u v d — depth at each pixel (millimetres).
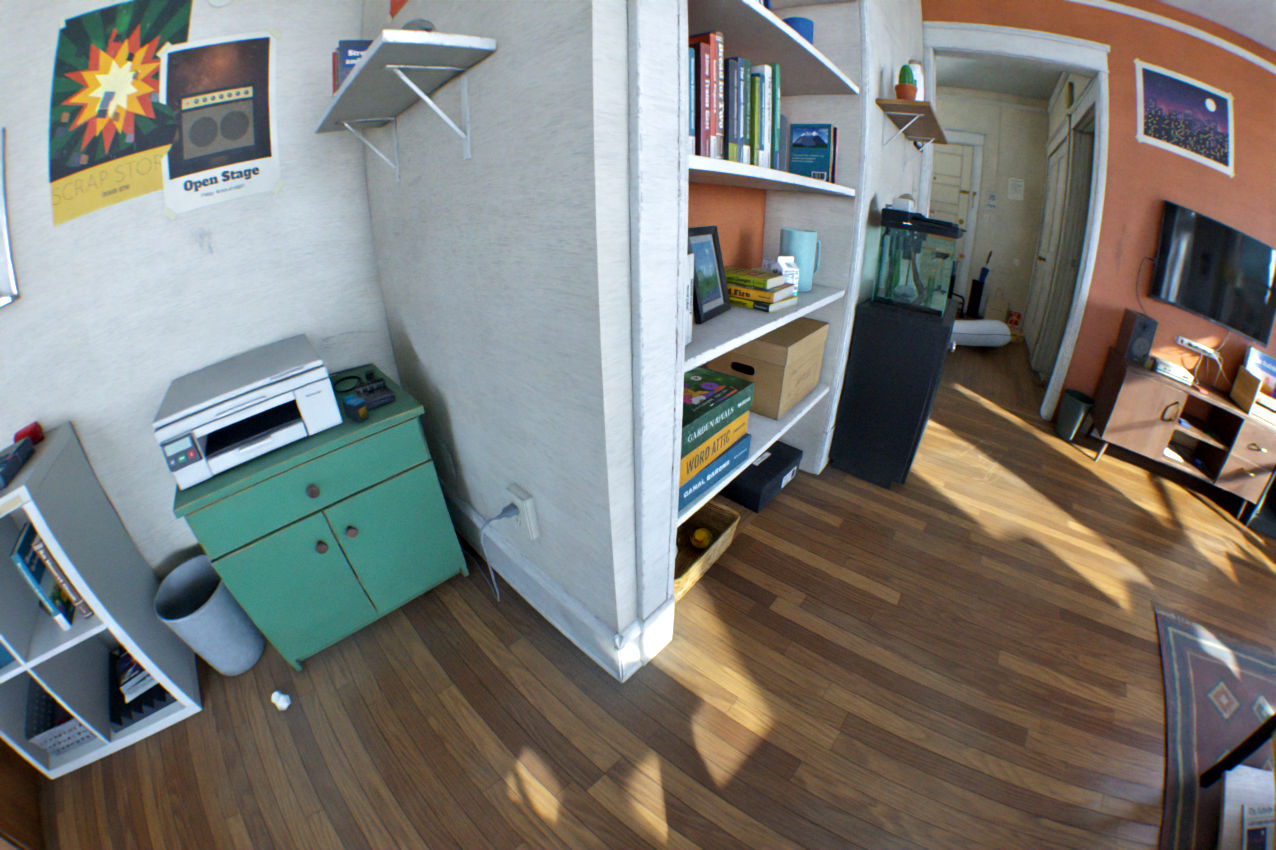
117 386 632
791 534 1384
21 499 266
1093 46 1021
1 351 299
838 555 1280
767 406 1286
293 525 766
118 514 660
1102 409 1573
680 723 825
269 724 664
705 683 919
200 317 795
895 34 1257
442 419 1134
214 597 706
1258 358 773
